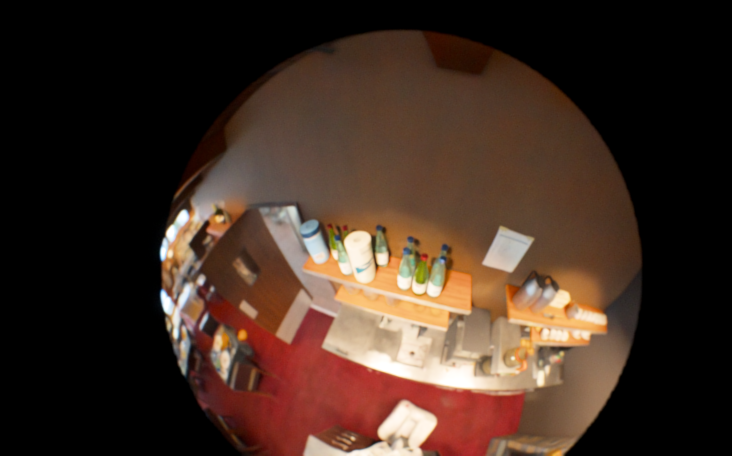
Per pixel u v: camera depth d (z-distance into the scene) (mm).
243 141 487
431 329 1632
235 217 1119
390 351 1489
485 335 981
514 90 199
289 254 3509
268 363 1932
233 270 1096
